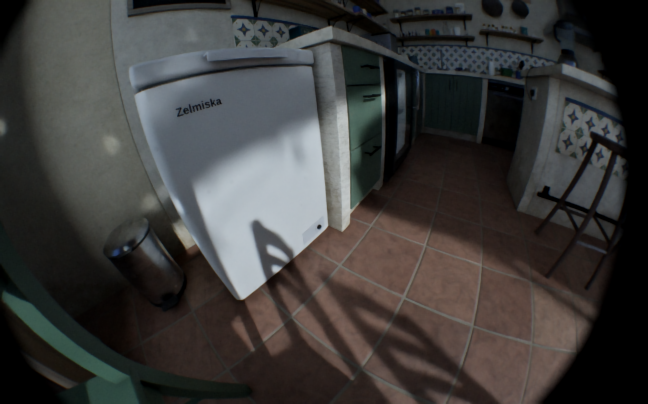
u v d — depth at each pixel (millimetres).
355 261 752
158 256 584
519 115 1157
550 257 328
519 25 793
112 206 593
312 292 651
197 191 414
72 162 414
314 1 921
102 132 504
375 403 248
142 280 504
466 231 718
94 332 350
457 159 1437
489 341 259
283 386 338
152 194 745
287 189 646
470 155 1471
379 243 815
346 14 1165
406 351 368
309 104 625
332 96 634
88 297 462
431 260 650
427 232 797
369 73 769
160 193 776
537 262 365
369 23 1501
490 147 1578
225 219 490
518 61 1085
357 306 564
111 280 586
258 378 361
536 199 549
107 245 441
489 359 207
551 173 436
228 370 380
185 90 333
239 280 572
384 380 307
